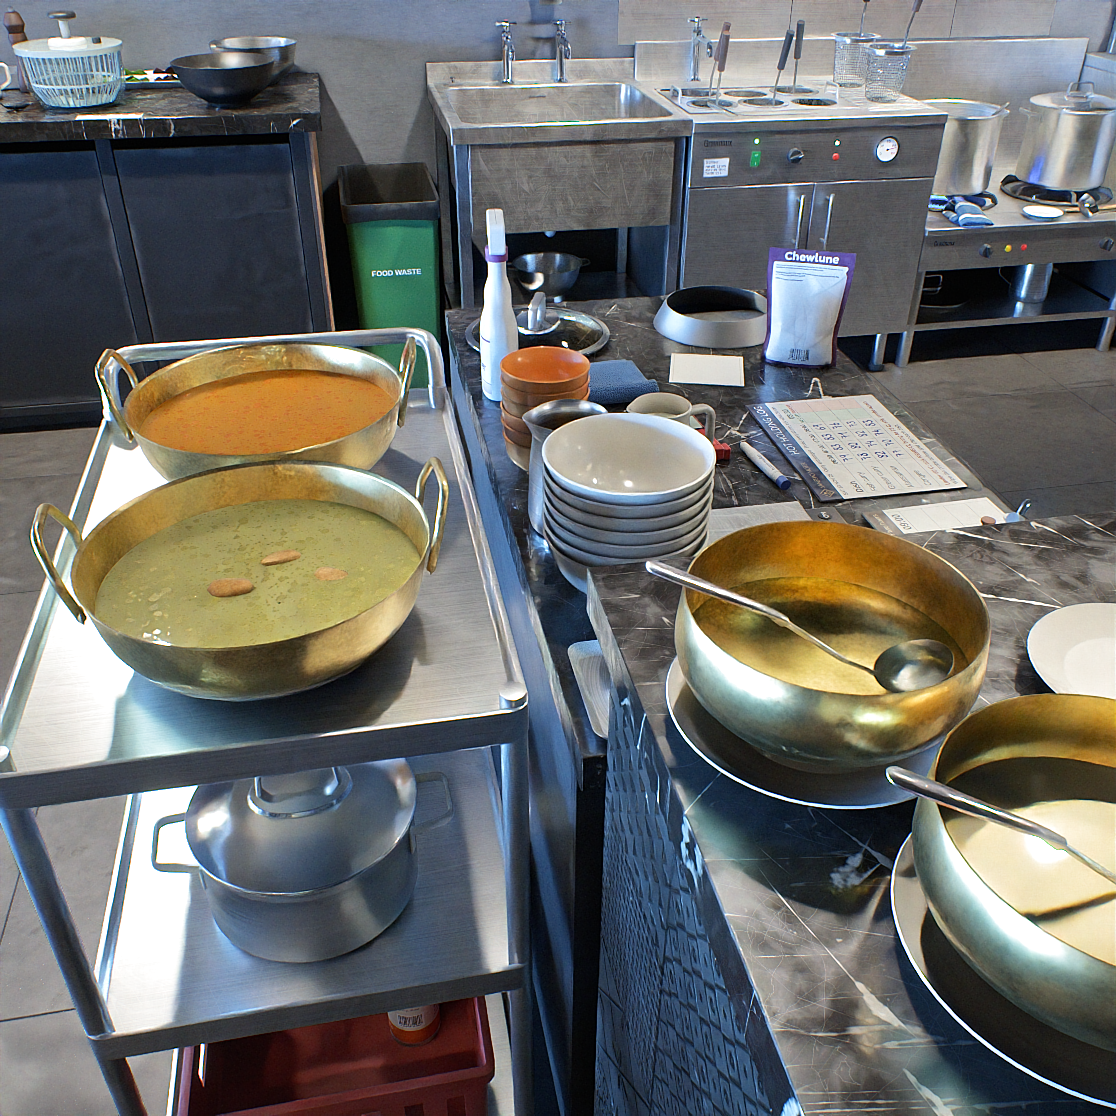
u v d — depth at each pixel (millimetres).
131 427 1163
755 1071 633
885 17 3711
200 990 1103
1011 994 489
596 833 1112
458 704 950
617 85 3559
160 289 3122
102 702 949
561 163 3079
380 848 1093
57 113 2883
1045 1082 492
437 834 1281
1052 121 3582
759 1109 633
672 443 1200
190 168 2963
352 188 3612
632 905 943
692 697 723
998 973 488
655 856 834
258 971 1122
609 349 1843
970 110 3681
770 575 772
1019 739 616
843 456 1511
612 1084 1151
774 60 3693
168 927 1168
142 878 1223
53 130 2816
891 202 3347
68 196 2940
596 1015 1288
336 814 1111
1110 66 3787
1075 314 3778
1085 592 857
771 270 1725
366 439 1182
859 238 3391
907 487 1438
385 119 3570
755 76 3709
